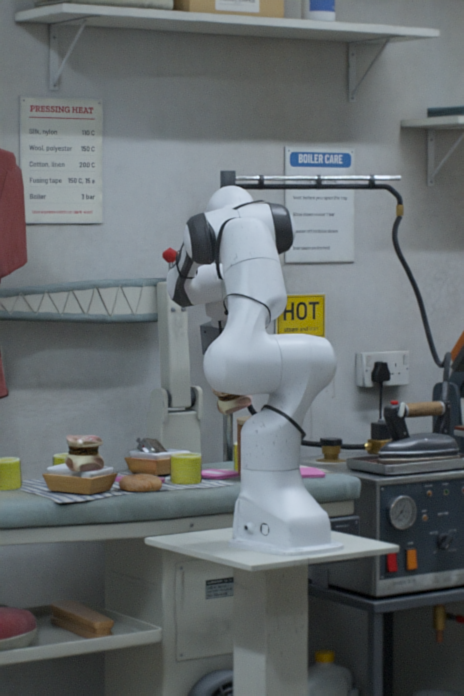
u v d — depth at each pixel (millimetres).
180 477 3951
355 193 4732
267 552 3357
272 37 4575
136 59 4369
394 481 4156
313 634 4715
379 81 4759
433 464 4232
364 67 4731
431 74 4850
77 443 3767
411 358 4852
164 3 4166
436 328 4893
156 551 3928
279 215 3625
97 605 4370
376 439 4568
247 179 4428
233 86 4519
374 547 3413
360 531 4186
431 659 4633
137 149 4380
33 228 4240
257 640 3435
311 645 4713
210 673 3971
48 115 4242
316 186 4447
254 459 3425
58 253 4277
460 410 4725
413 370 4857
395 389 4827
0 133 4185
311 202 4650
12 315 4115
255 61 4550
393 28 4490
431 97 4853
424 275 4864
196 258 3632
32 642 3826
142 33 4375
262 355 3400
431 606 4627
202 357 4501
